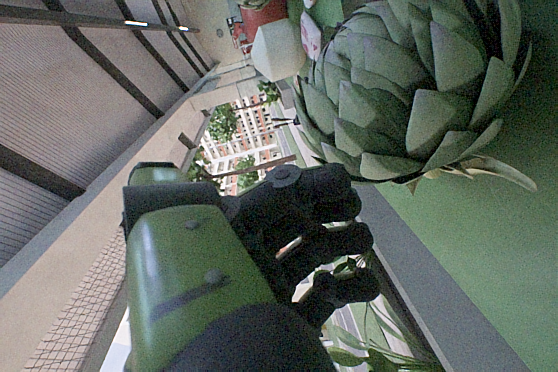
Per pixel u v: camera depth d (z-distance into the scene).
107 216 2.160
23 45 2.628
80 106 2.934
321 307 0.082
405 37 0.075
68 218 1.880
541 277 0.105
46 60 2.808
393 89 0.075
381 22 0.080
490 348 0.620
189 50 9.164
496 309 0.136
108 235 2.116
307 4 0.328
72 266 1.718
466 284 0.157
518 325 0.124
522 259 0.112
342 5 0.107
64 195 2.178
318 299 0.083
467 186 0.134
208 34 11.543
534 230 0.103
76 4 3.694
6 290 1.330
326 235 0.085
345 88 0.078
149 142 3.216
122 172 2.516
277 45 0.410
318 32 0.304
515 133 0.100
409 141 0.082
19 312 1.345
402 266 0.862
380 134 0.085
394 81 0.074
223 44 11.931
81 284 1.990
